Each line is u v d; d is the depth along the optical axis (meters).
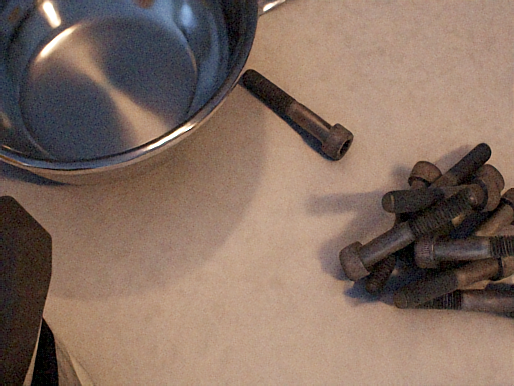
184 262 0.356
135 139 0.386
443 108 0.399
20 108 0.391
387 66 0.411
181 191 0.373
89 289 0.349
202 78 0.399
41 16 0.410
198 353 0.337
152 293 0.349
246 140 0.387
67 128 0.388
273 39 0.417
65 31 0.417
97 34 0.416
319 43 0.417
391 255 0.349
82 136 0.386
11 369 0.229
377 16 0.427
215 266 0.356
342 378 0.333
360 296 0.350
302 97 0.400
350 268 0.342
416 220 0.331
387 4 0.431
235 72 0.330
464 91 0.404
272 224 0.366
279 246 0.361
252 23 0.343
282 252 0.360
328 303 0.349
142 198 0.371
